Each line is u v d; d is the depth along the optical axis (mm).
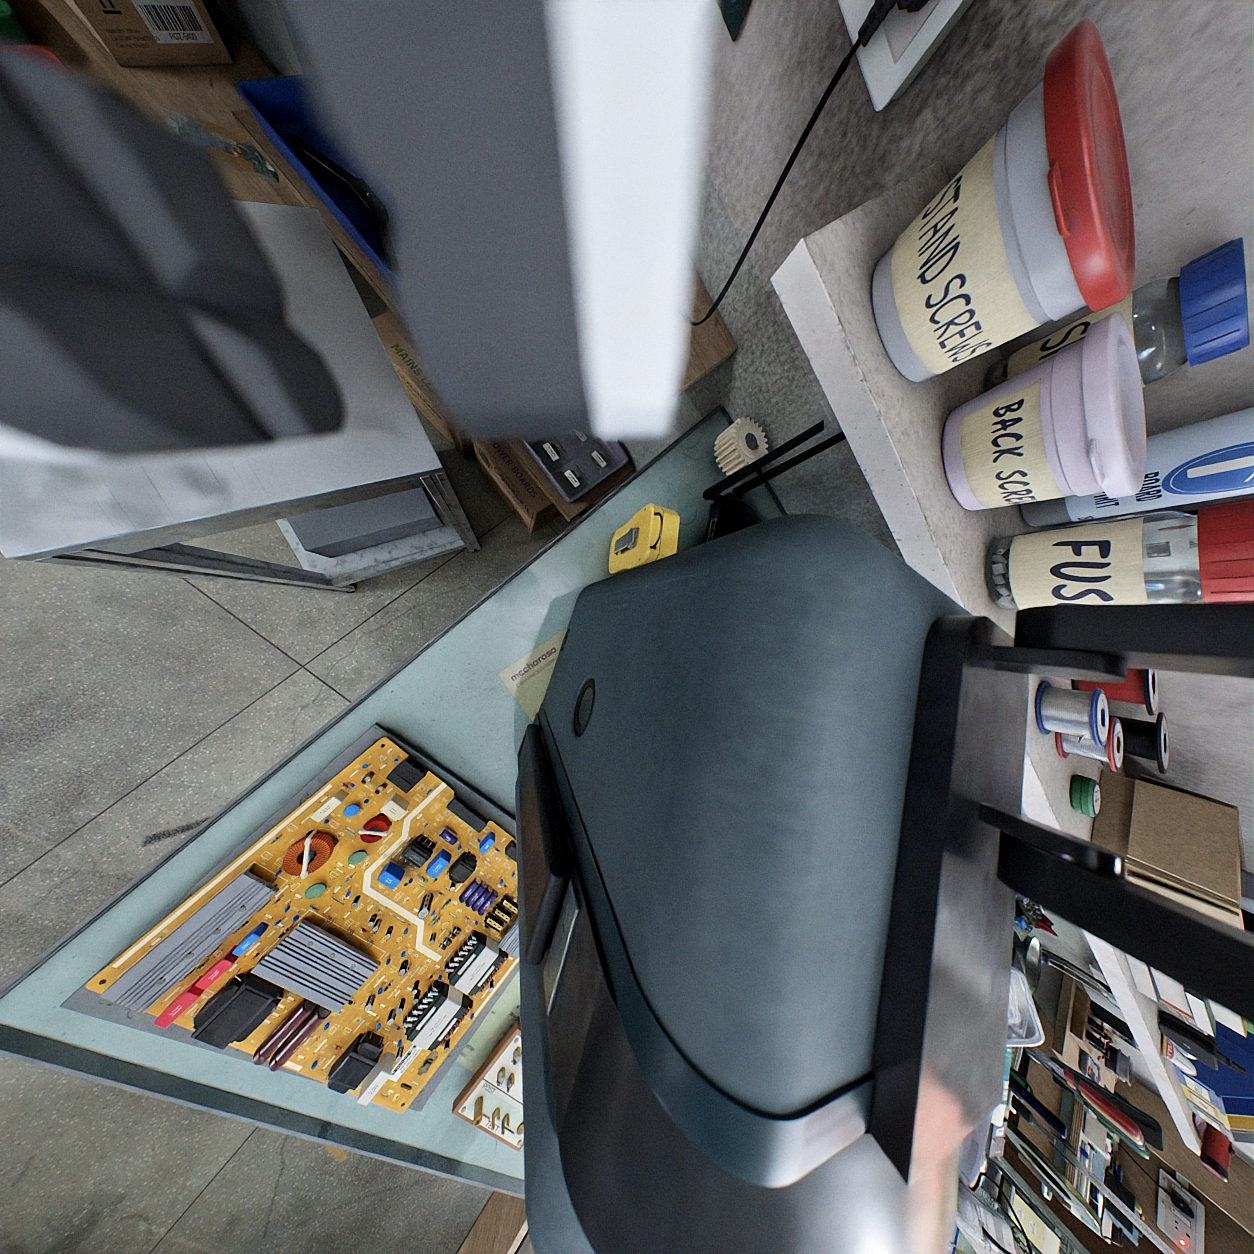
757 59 243
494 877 299
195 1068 226
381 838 254
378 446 409
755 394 421
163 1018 201
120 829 688
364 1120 266
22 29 476
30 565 647
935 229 141
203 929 211
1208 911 280
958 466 196
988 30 184
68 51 508
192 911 215
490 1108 289
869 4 185
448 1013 269
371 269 517
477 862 288
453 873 275
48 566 657
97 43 521
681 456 436
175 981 205
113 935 212
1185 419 224
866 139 235
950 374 213
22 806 635
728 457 407
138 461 320
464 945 282
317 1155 810
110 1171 668
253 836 231
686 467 439
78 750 666
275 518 397
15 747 633
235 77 593
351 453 397
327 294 391
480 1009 290
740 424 392
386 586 910
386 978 260
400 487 449
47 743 650
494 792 318
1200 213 179
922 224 147
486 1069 288
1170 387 220
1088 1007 919
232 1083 234
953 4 170
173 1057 222
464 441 914
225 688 763
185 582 740
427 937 274
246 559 520
